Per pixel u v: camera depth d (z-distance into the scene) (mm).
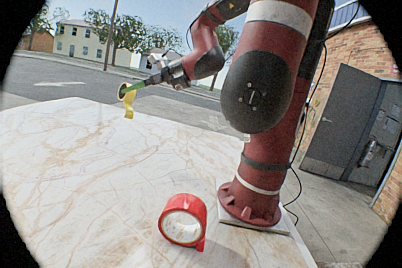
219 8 493
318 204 2178
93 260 283
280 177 474
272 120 294
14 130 594
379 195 2291
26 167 441
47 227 307
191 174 666
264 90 264
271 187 474
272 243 434
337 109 2904
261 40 249
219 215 476
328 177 3223
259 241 432
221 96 323
